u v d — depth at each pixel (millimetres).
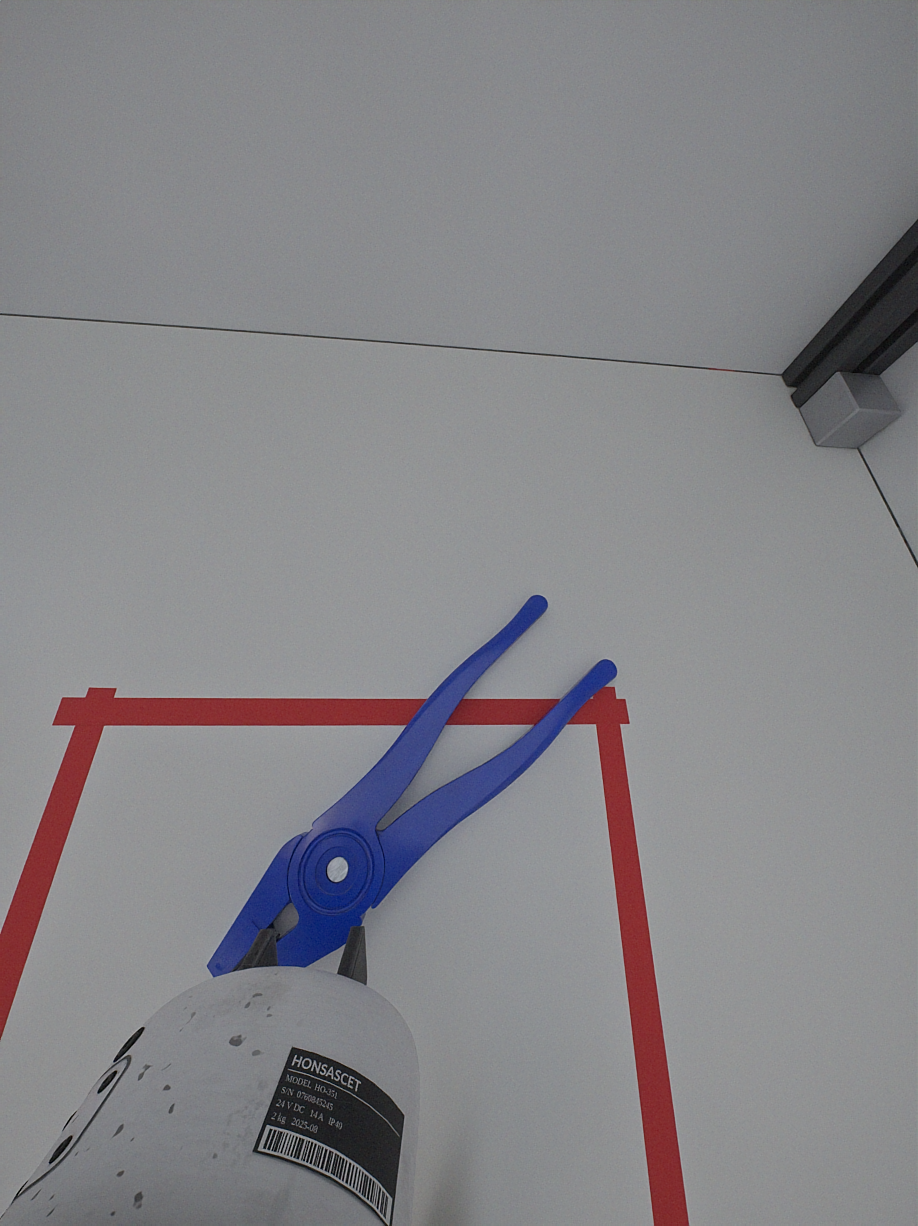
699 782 211
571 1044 165
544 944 178
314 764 199
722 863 197
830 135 220
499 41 191
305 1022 91
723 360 341
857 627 257
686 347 331
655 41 191
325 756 201
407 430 290
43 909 168
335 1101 80
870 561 279
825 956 185
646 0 181
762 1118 161
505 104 210
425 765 203
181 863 178
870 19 185
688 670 235
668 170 233
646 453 301
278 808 190
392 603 236
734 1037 170
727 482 297
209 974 164
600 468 291
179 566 234
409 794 197
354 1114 79
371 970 169
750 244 266
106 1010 157
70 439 263
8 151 223
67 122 214
